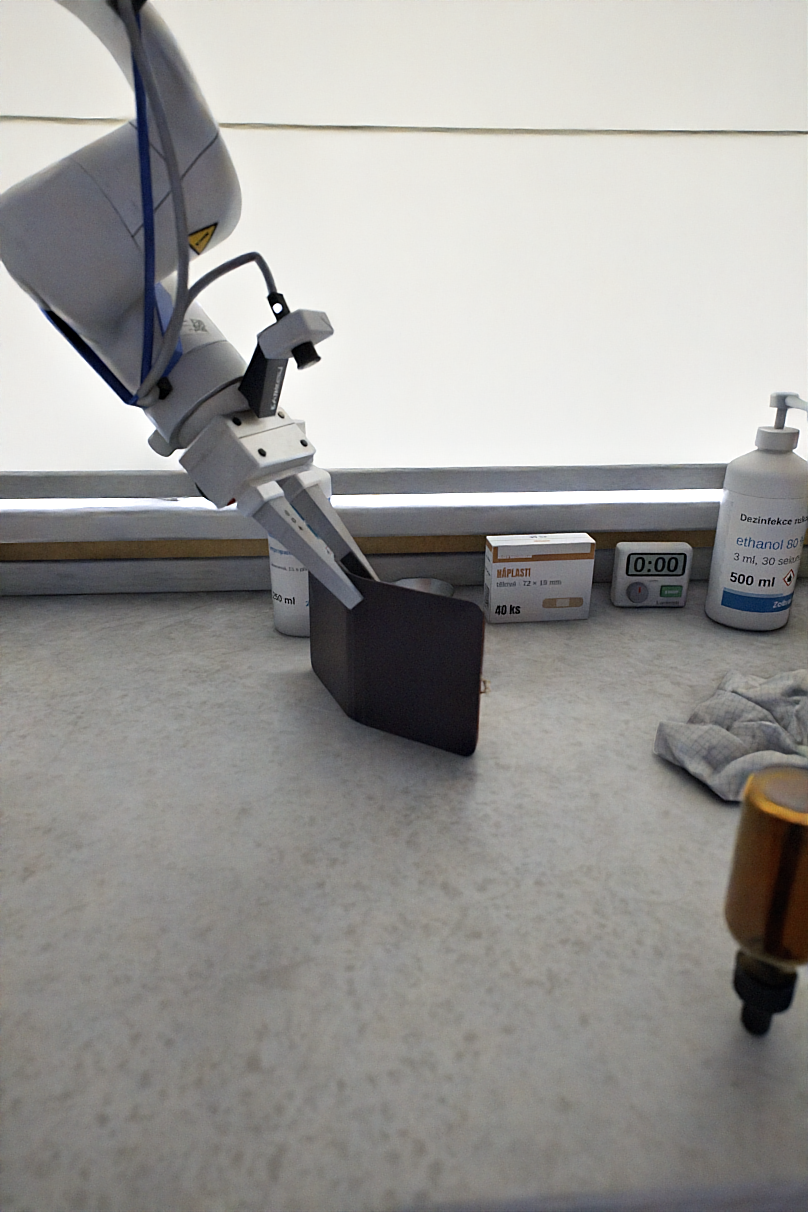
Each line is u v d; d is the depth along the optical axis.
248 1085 0.311
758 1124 0.299
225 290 0.690
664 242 0.702
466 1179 0.280
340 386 0.727
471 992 0.351
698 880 0.417
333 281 0.693
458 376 0.732
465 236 0.688
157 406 0.507
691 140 0.674
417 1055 0.323
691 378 0.749
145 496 0.744
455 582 0.814
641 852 0.437
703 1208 0.279
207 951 0.372
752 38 0.651
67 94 0.630
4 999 0.348
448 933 0.382
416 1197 0.274
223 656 0.662
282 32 0.625
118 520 0.737
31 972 0.361
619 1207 0.276
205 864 0.427
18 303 0.682
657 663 0.653
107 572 0.782
